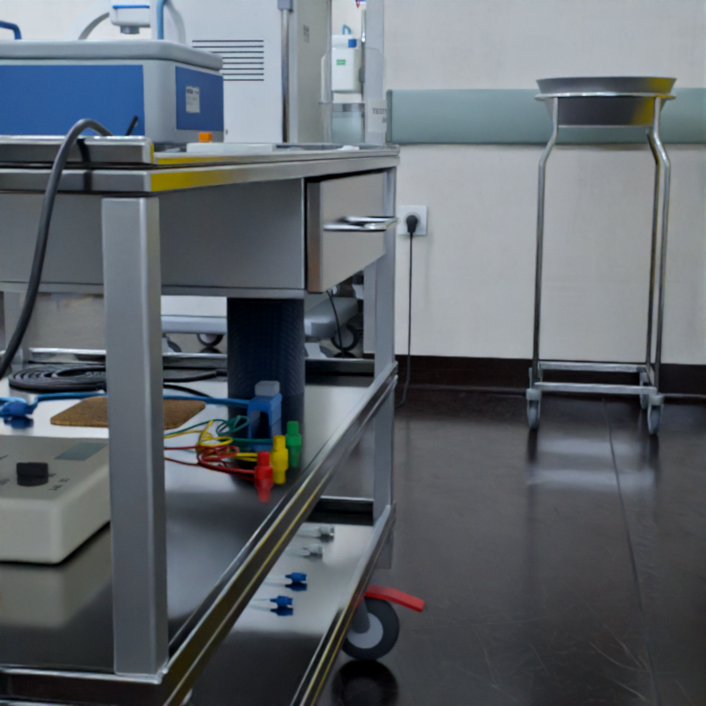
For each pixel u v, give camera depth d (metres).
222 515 1.024
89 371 1.622
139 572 0.662
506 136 3.370
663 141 3.306
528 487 2.537
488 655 1.701
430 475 2.624
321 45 3.944
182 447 1.217
